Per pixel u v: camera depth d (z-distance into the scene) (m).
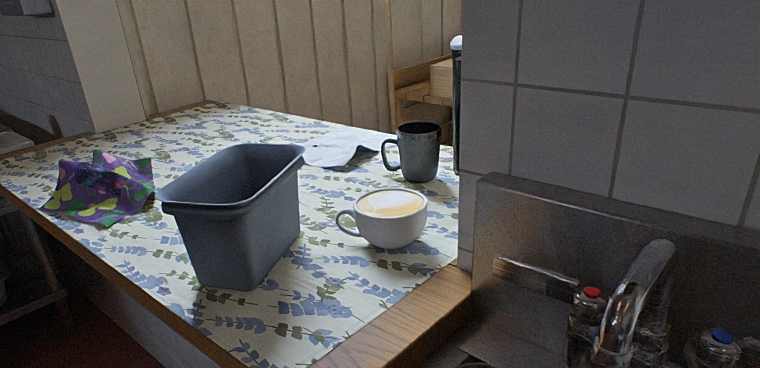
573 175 0.534
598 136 0.501
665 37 0.431
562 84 0.505
